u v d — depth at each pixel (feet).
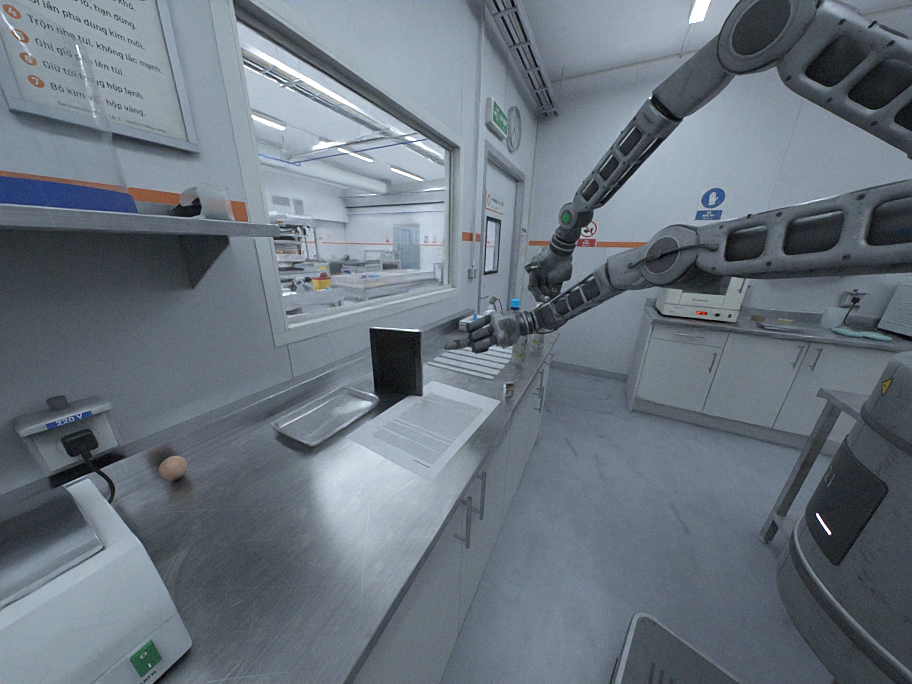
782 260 1.153
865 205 0.948
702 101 1.702
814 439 4.045
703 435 7.510
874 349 5.888
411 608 1.886
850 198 0.982
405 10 3.627
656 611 3.779
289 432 2.590
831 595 1.214
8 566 0.877
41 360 1.640
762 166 7.316
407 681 2.038
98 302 1.797
